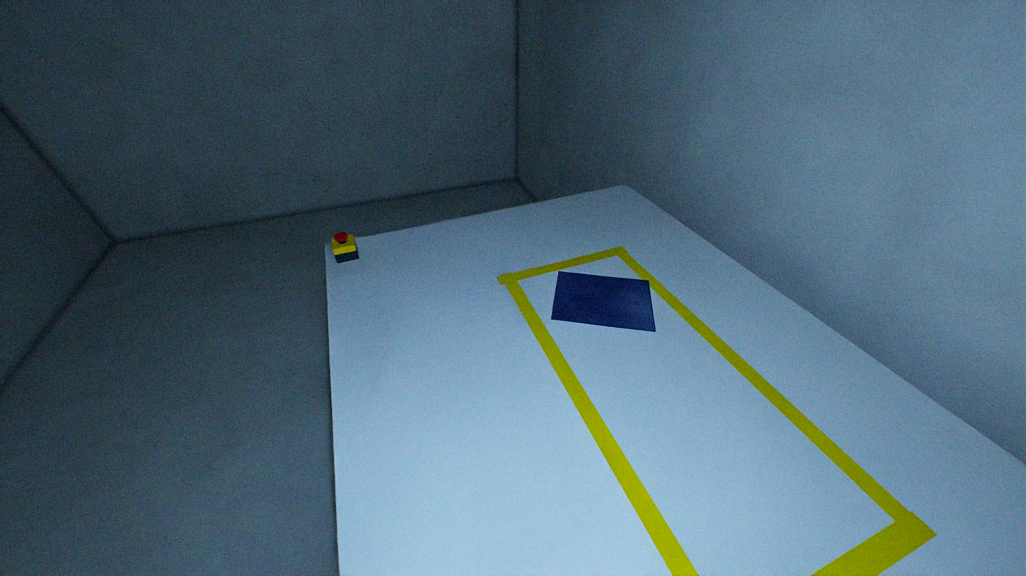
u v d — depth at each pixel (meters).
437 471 0.709
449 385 0.853
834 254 1.060
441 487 0.687
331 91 2.582
